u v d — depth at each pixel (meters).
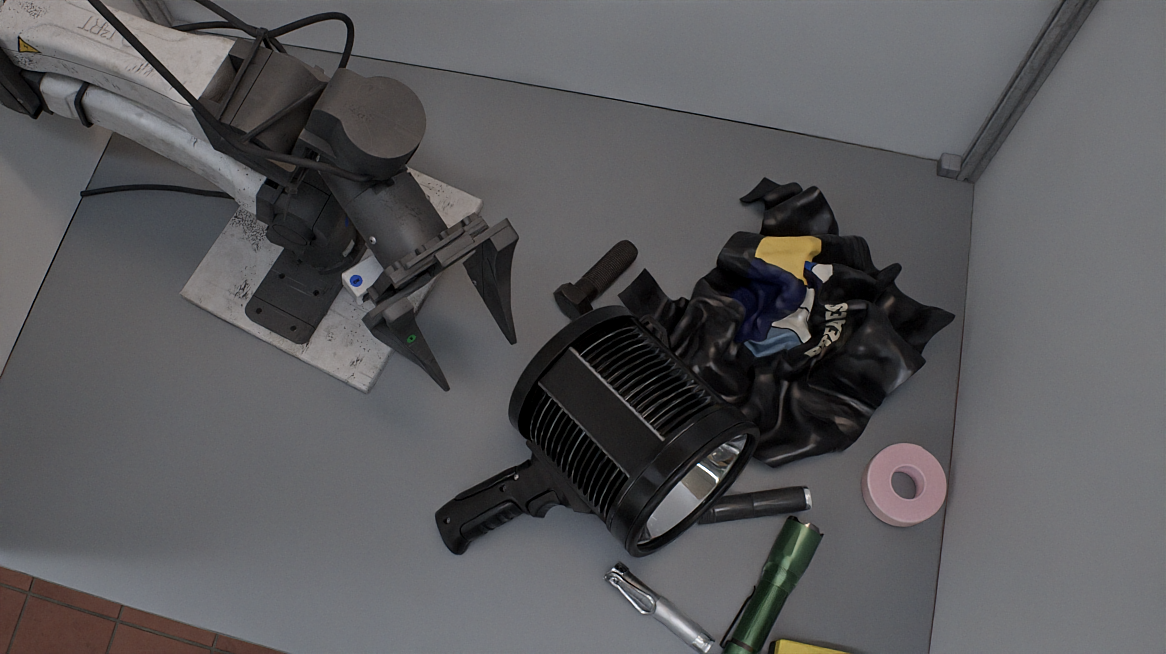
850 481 0.802
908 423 0.819
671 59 0.871
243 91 0.629
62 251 0.908
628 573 0.765
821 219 0.862
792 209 0.847
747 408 0.784
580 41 0.878
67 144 0.891
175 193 0.928
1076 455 0.551
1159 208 0.502
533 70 0.939
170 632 1.648
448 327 0.865
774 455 0.787
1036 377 0.644
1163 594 0.417
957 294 0.863
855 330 0.797
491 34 0.898
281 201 0.738
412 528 0.797
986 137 0.833
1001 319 0.747
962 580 0.707
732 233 0.893
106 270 0.898
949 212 0.896
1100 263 0.571
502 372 0.848
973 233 0.879
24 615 1.663
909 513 0.765
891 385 0.773
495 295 0.716
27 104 0.708
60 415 0.843
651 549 0.730
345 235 0.841
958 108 0.835
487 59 0.939
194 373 0.855
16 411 0.846
